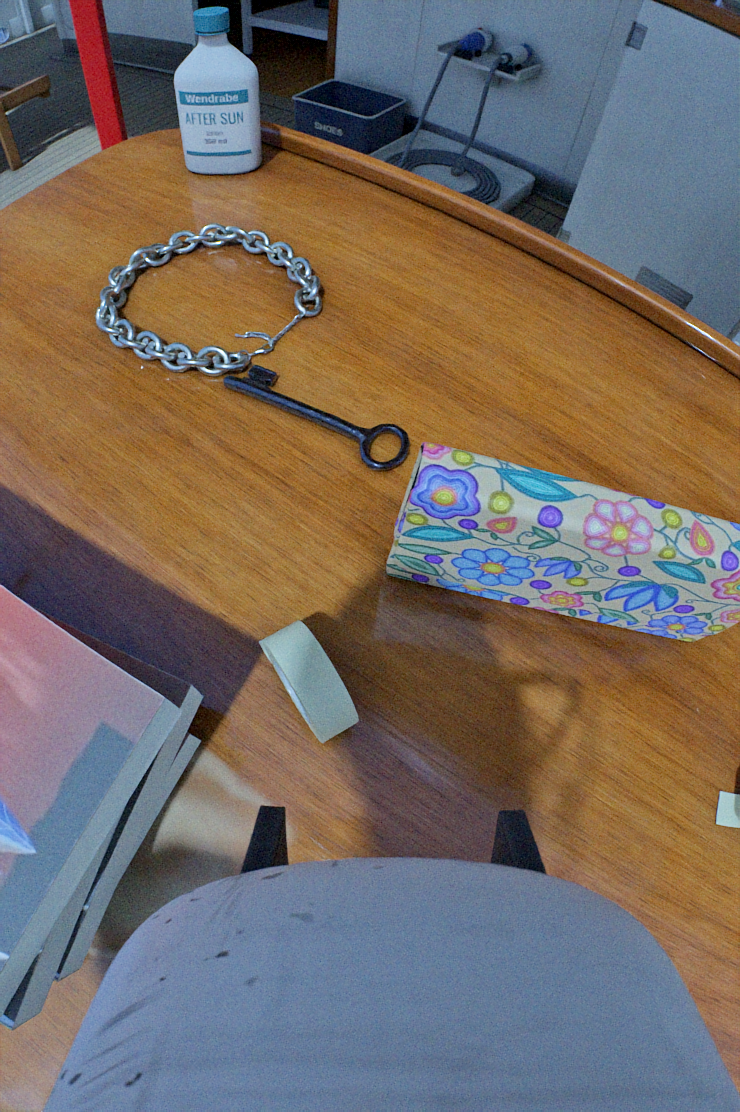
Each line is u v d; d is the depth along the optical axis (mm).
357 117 1673
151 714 175
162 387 365
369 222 463
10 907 143
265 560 317
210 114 426
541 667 302
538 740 285
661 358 419
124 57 2184
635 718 293
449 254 450
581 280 448
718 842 263
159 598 303
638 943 51
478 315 418
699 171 1007
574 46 1317
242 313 400
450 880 56
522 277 445
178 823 254
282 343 389
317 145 489
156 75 2165
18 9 2456
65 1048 196
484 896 54
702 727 292
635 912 246
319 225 456
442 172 1753
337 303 411
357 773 272
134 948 53
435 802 268
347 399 371
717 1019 218
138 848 246
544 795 272
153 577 308
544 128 1599
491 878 57
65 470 333
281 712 282
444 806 267
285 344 389
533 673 300
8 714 170
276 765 270
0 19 2417
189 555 315
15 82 2196
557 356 406
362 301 414
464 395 380
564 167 1673
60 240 435
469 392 382
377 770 273
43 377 364
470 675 298
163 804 256
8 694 173
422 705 289
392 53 1650
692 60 827
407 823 263
